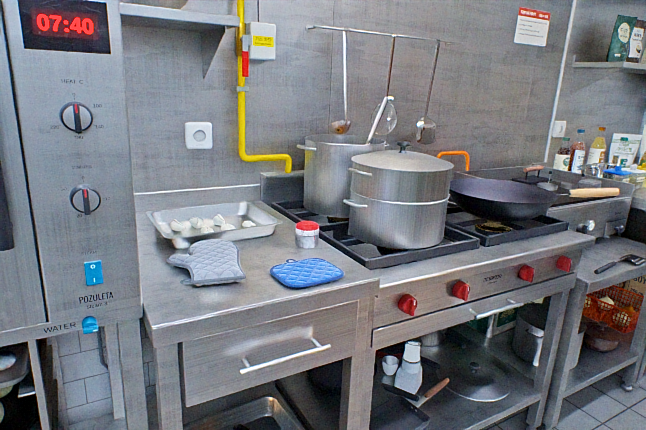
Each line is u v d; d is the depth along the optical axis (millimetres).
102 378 1530
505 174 2211
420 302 1191
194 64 1409
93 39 684
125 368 870
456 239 1394
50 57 664
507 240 1397
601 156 2396
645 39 2622
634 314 2124
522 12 2061
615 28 2197
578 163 2310
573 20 2258
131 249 796
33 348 803
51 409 1107
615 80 2579
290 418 1340
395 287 1079
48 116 682
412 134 1928
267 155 1565
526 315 1913
